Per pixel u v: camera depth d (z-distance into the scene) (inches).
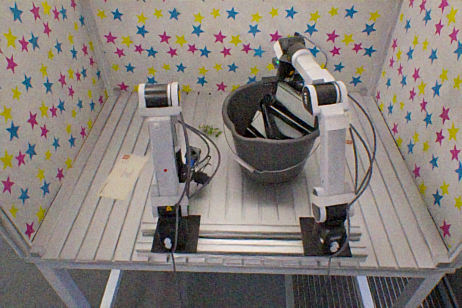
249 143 39.07
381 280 71.67
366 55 57.56
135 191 46.56
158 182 33.76
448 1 39.15
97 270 75.47
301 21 54.22
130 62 60.42
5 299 71.31
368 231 40.92
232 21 54.72
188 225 39.78
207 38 56.82
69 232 42.24
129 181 47.82
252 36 56.24
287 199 44.74
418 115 45.66
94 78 58.23
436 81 41.46
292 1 52.24
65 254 39.76
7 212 35.32
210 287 71.87
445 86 39.61
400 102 50.93
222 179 47.68
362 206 43.56
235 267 38.99
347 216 33.52
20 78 38.93
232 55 58.66
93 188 47.15
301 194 45.29
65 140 48.93
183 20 54.97
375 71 58.20
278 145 38.55
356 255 37.08
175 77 62.05
